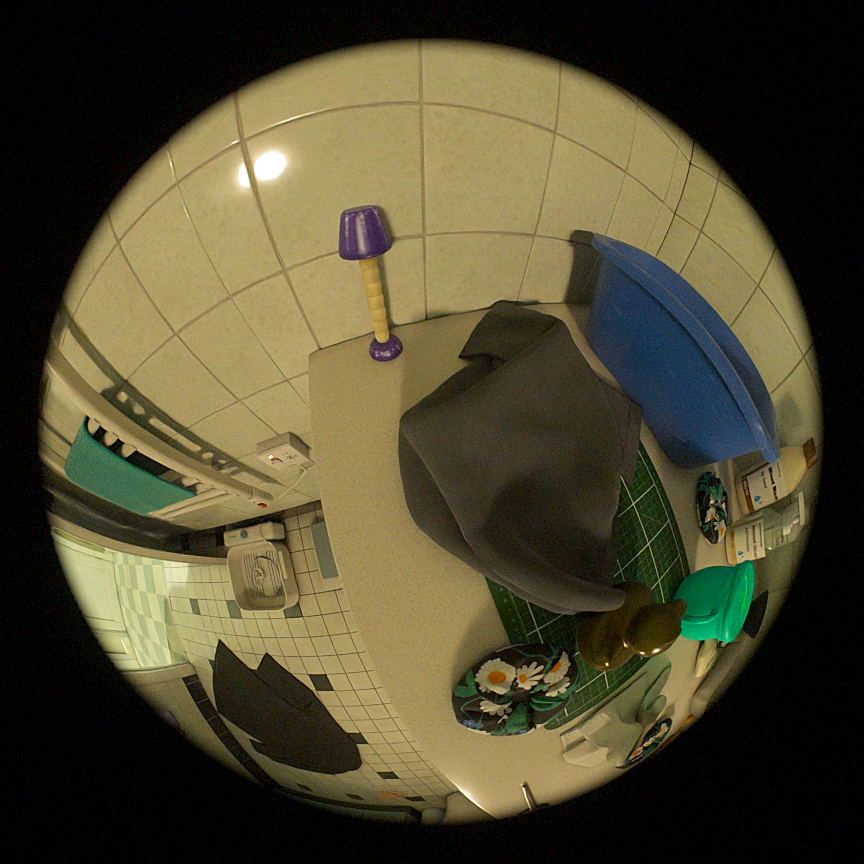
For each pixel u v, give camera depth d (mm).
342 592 775
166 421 223
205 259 109
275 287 179
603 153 82
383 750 341
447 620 142
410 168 119
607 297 201
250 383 268
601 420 177
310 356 268
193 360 187
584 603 104
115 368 98
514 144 99
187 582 665
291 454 408
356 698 523
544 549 154
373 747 348
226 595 690
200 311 148
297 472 556
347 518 180
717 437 113
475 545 141
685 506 166
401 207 156
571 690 83
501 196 160
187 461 250
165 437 244
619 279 168
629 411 219
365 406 230
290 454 406
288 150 65
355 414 226
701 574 94
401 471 186
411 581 158
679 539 146
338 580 780
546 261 252
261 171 71
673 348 141
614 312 201
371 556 166
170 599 566
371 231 127
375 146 91
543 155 107
